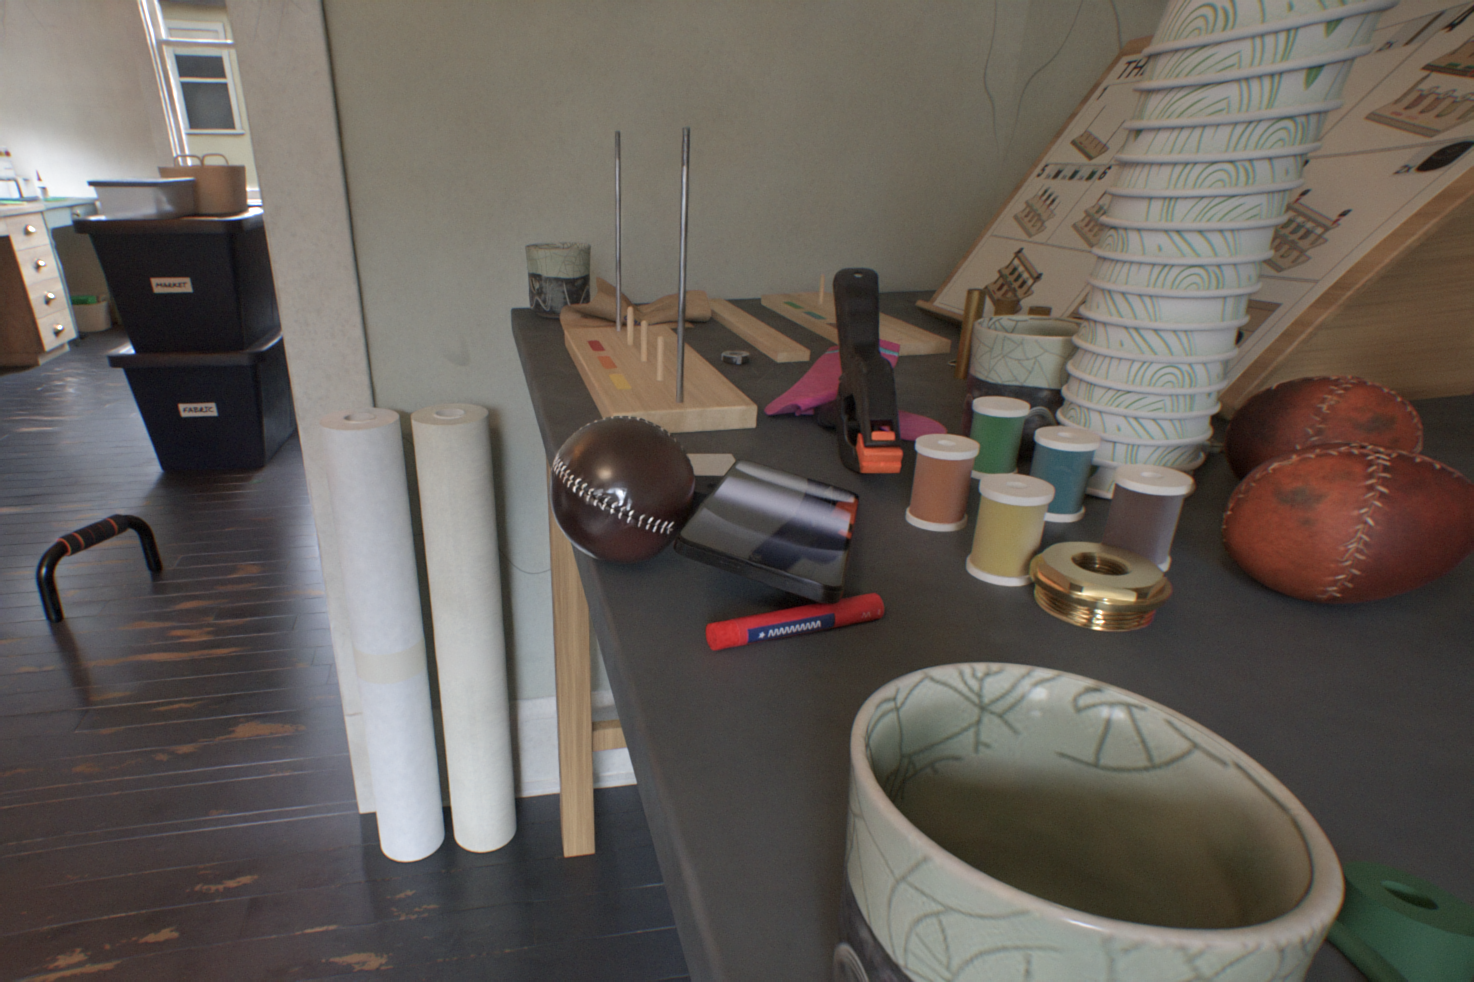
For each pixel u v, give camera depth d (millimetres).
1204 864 183
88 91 5304
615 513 405
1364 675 353
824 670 356
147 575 2382
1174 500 418
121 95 5331
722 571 439
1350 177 662
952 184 1278
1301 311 632
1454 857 273
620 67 1151
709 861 263
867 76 1202
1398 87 677
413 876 1395
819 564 390
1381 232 621
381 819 1405
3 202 4581
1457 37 670
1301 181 451
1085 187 896
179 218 2976
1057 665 358
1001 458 545
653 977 1223
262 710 1808
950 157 1262
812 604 383
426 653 1448
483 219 1197
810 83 1194
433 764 1393
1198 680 348
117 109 5355
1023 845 218
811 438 633
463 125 1149
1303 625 387
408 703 1311
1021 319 617
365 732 1353
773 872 259
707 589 421
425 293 1224
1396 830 280
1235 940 141
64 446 3408
